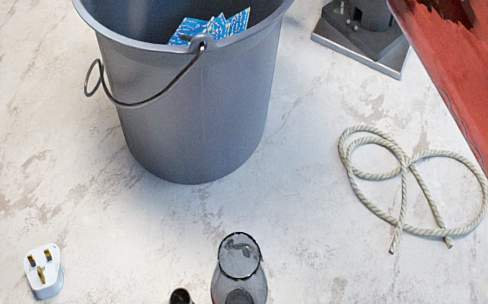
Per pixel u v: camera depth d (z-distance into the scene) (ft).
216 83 1.802
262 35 1.806
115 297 1.766
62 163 2.139
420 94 2.693
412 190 2.256
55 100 2.385
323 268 1.956
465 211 2.198
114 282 1.806
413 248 2.051
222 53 1.695
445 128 2.540
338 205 2.167
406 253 2.032
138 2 2.371
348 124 2.494
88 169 2.139
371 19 2.811
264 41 1.875
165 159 2.041
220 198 2.129
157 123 1.897
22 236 1.865
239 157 2.190
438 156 2.408
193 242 1.971
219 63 1.747
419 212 2.177
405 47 2.877
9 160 2.104
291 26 2.971
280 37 2.893
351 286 1.913
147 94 1.802
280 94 2.587
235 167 2.212
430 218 2.160
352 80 2.712
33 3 2.888
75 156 2.176
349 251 2.019
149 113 1.872
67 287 1.758
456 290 1.928
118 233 1.950
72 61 2.585
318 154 2.348
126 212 2.022
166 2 2.497
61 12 2.854
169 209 2.060
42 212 1.957
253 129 2.171
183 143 1.963
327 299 1.867
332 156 2.348
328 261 1.979
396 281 1.941
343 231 2.081
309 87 2.643
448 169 2.358
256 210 2.109
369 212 2.156
